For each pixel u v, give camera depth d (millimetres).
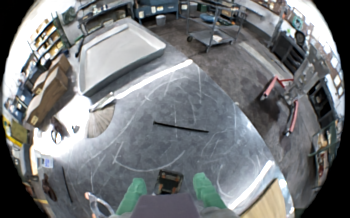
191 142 201
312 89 1079
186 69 300
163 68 303
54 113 224
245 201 118
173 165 178
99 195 126
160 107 240
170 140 204
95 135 201
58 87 233
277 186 105
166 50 351
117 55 350
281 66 1787
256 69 1584
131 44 385
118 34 464
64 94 268
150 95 257
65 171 135
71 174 137
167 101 248
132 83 277
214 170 169
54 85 213
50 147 157
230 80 1411
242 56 1761
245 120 219
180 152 191
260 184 132
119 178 159
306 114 1022
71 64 370
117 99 252
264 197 101
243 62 1657
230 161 175
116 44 400
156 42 341
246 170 159
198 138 205
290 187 423
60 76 239
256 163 163
